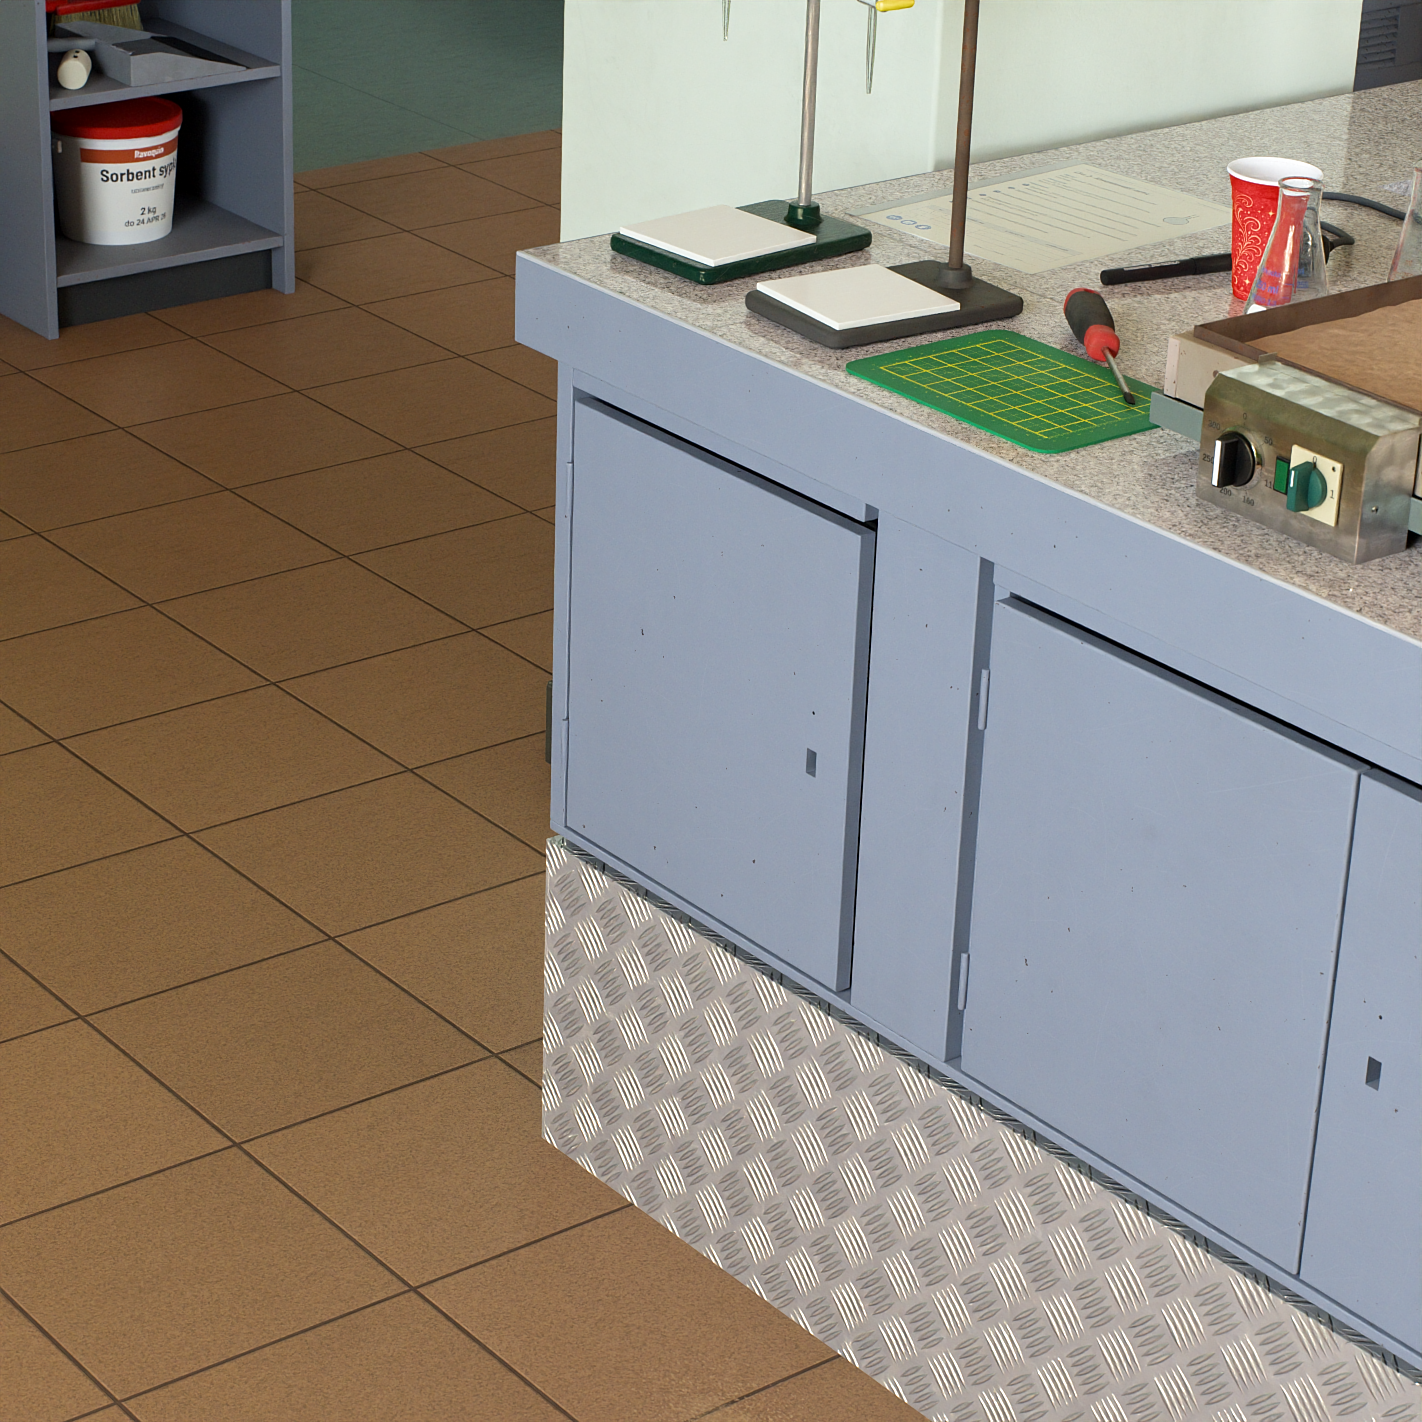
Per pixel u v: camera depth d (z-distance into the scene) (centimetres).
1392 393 255.5
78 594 459.8
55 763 413.4
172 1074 349.6
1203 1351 270.7
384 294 578.6
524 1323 312.5
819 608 287.1
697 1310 315.3
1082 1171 277.8
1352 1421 259.2
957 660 274.8
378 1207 328.9
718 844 306.2
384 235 608.5
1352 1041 250.0
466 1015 362.4
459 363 548.3
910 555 276.3
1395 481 244.0
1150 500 254.8
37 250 548.2
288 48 560.7
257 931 377.4
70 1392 300.8
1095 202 324.1
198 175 590.3
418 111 683.5
